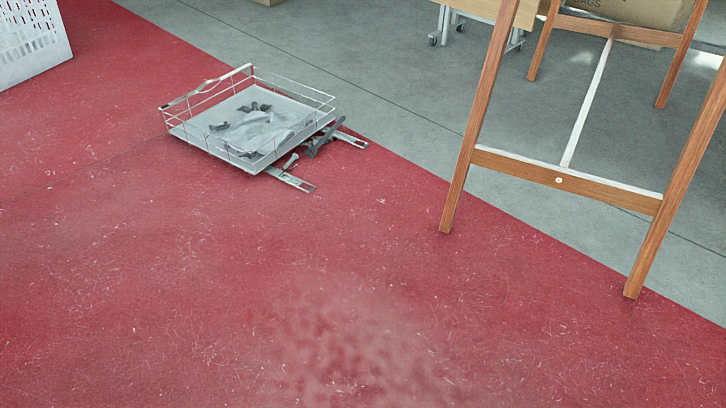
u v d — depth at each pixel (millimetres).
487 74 1139
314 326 1209
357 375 1114
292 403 1065
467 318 1232
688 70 2244
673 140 1830
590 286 1313
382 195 1581
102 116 1912
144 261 1363
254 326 1208
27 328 1202
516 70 2242
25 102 1978
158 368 1124
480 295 1286
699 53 2373
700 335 1207
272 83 1994
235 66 2245
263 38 2476
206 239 1427
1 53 1992
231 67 2234
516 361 1145
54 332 1194
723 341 1196
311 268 1348
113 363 1133
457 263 1368
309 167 1688
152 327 1205
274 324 1213
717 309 1266
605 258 1390
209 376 1110
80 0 2802
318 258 1376
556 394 1088
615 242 1437
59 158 1708
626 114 1964
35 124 1863
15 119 1886
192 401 1067
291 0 2872
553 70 2244
